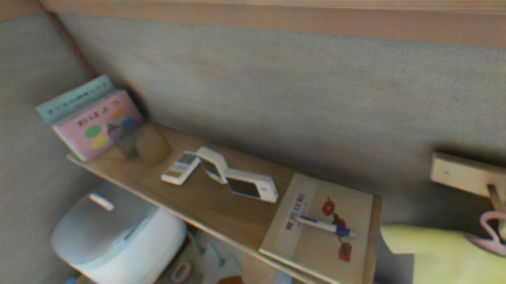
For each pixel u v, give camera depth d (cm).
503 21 25.9
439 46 31.1
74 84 74.8
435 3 24.4
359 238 41.4
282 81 45.9
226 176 48.5
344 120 44.6
